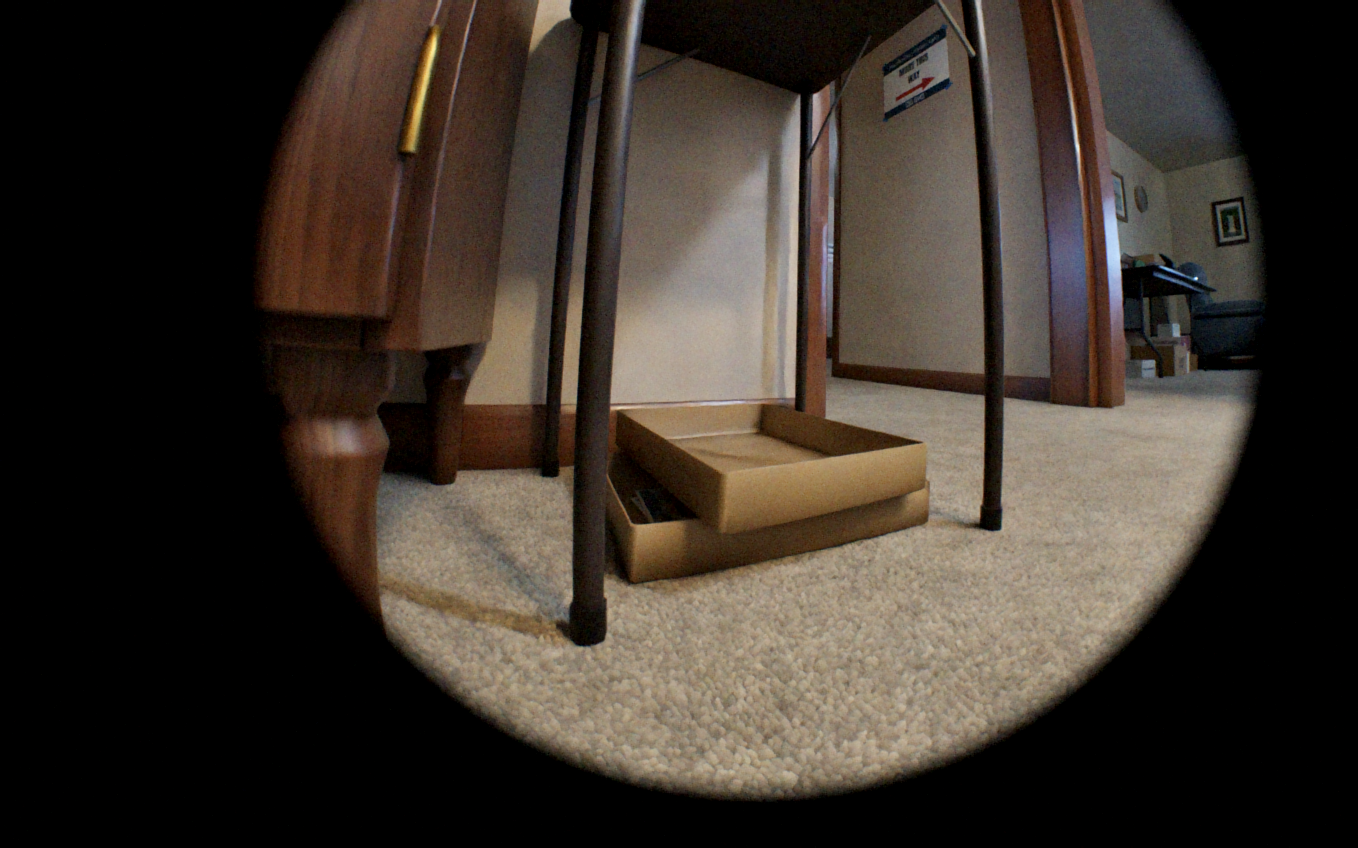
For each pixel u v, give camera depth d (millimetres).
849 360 2428
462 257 257
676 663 223
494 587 278
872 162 2392
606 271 255
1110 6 2491
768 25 640
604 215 258
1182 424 926
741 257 759
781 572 330
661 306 685
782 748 163
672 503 457
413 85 150
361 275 142
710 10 611
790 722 183
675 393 684
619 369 647
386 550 300
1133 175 4379
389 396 505
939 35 2013
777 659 228
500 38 285
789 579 322
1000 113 1714
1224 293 4291
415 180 168
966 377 1763
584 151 648
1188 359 3229
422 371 526
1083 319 1345
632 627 252
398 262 159
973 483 570
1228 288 4251
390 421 494
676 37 672
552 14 637
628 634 244
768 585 315
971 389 1738
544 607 263
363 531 165
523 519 403
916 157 2112
